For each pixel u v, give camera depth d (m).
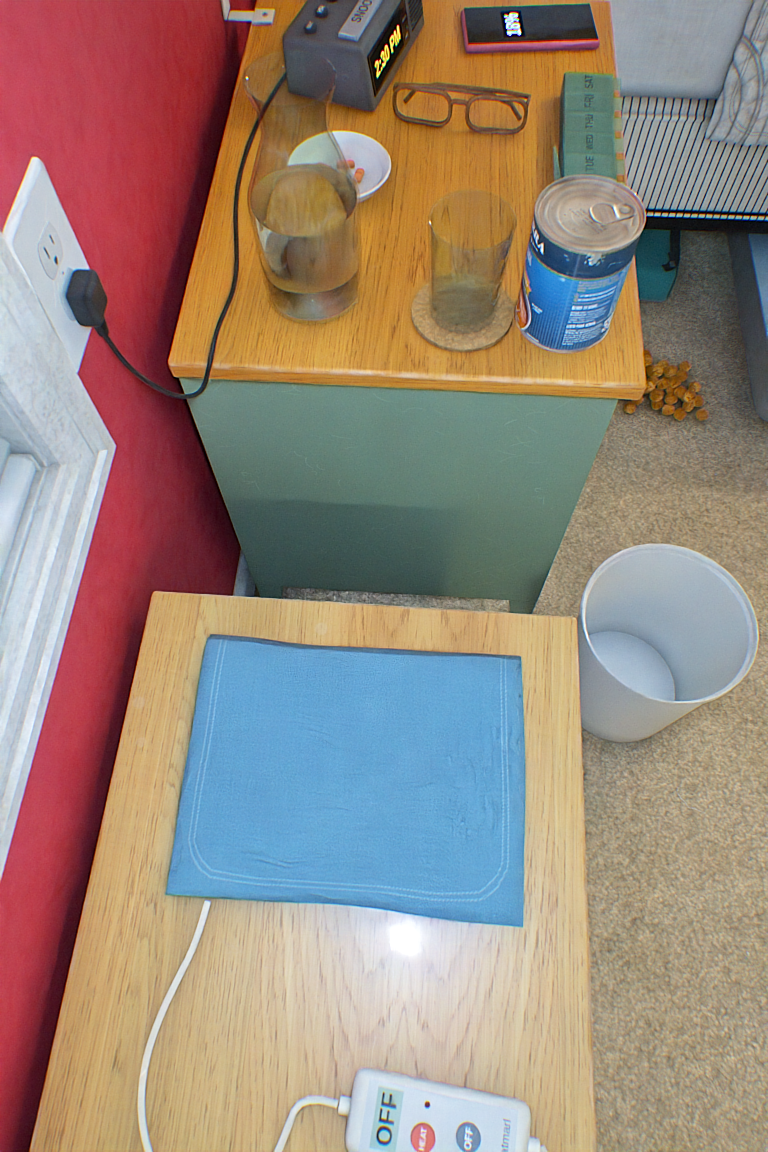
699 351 1.449
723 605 1.003
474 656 0.695
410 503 0.921
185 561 0.909
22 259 0.500
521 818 0.635
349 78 0.827
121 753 0.675
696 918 1.032
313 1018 0.586
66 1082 0.571
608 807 1.096
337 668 0.695
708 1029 0.977
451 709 0.674
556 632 0.718
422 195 0.800
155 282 0.756
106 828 0.648
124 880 0.631
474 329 0.714
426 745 0.666
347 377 0.708
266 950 0.607
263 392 0.758
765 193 1.258
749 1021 0.980
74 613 0.620
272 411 0.783
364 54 0.807
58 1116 0.562
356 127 0.848
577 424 0.766
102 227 0.629
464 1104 0.541
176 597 0.739
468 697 0.675
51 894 0.609
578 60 0.893
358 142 0.811
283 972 0.600
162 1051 0.578
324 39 0.808
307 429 0.806
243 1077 0.570
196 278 0.754
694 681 1.095
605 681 0.955
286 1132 0.552
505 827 0.632
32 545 0.535
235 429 0.815
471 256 0.761
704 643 1.067
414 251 0.765
